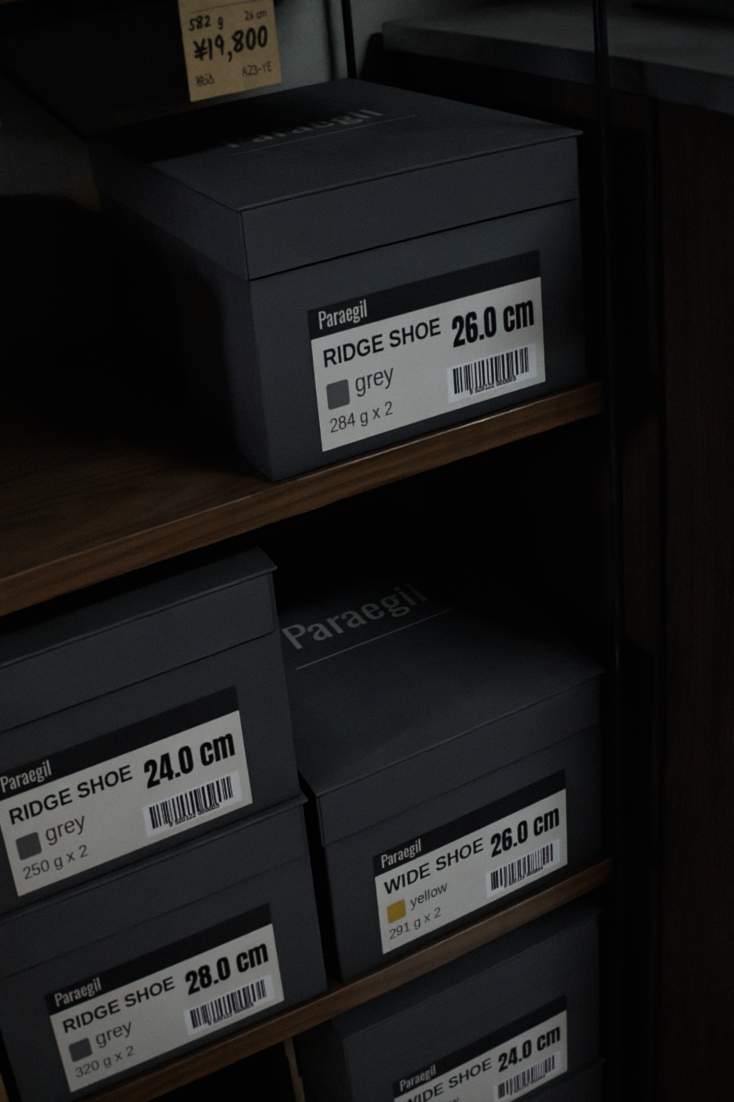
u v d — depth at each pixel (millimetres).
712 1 888
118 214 908
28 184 961
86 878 747
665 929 984
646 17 921
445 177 713
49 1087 777
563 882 920
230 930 802
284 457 723
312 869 855
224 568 746
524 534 1050
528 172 736
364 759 824
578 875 925
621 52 777
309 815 822
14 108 938
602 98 732
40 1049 766
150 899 766
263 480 730
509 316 762
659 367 828
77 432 826
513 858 896
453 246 731
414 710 864
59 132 960
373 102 898
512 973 930
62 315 1005
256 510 720
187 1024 810
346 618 975
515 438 785
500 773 866
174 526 700
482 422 770
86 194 984
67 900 740
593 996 984
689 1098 1005
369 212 699
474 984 916
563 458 966
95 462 780
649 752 949
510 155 728
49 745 711
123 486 745
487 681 884
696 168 744
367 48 1053
